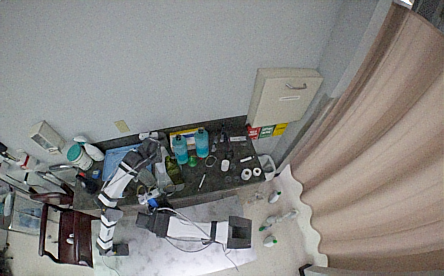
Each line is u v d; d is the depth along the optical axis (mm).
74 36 435
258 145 1526
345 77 653
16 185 1240
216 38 615
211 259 688
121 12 432
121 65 621
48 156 985
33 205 1602
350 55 547
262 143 1509
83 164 940
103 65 591
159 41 577
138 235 753
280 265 1309
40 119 688
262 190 1791
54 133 791
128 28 494
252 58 729
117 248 696
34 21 300
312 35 627
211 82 820
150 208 596
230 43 645
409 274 252
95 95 706
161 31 542
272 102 879
